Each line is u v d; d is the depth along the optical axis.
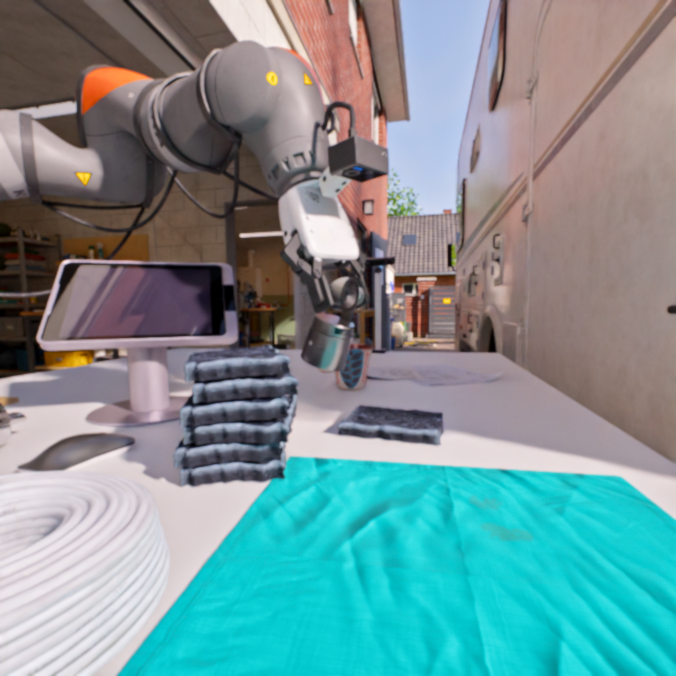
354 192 4.929
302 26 2.850
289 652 0.192
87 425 0.572
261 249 9.394
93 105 0.668
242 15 1.940
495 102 2.192
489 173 2.394
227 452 0.375
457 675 0.179
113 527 0.209
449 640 0.198
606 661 0.186
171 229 4.451
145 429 0.551
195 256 4.416
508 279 1.792
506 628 0.205
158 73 2.688
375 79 6.907
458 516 0.314
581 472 0.396
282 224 0.514
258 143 0.517
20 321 4.468
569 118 1.032
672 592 0.229
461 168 4.459
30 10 2.111
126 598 0.193
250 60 0.464
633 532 0.290
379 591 0.232
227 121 0.497
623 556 0.263
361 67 5.088
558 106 1.121
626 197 0.729
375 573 0.248
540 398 0.710
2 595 0.159
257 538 0.286
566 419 0.579
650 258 0.648
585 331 0.910
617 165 0.766
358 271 0.548
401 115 8.504
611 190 0.789
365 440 0.497
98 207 0.778
